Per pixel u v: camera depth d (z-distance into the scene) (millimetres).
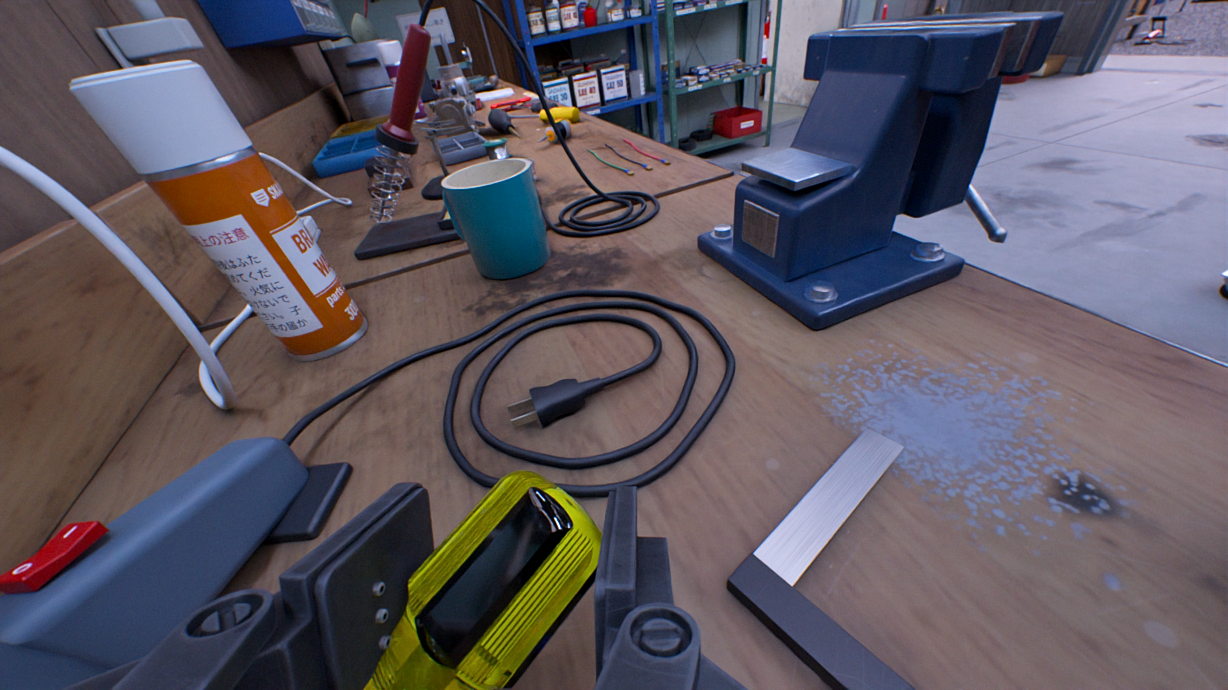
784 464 213
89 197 381
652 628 65
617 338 314
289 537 217
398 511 98
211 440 293
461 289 411
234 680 61
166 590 167
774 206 294
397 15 2553
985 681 140
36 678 123
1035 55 237
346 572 80
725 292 339
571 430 251
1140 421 203
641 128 3417
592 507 211
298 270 314
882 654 150
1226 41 3869
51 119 372
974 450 204
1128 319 1441
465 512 219
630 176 599
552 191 599
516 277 410
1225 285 1434
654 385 270
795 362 267
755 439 227
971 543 173
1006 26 221
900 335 272
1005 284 295
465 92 955
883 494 194
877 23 303
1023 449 200
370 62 1231
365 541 86
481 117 1198
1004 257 1818
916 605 159
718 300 332
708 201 488
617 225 465
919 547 175
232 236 282
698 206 481
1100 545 166
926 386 238
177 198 263
